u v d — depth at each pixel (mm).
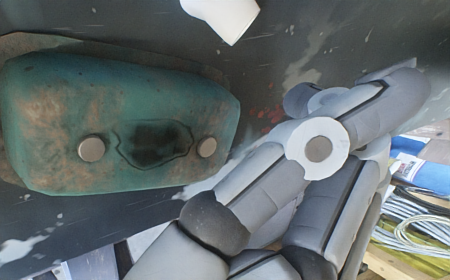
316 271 65
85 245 299
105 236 307
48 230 267
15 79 170
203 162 254
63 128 178
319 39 315
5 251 256
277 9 269
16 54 183
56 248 282
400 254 2693
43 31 188
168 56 233
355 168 74
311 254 67
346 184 73
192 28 236
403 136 1941
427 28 398
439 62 457
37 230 261
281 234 2432
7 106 178
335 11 306
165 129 214
